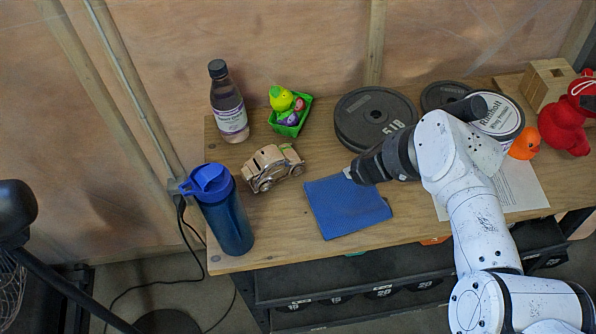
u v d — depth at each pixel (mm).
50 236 1497
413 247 1140
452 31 984
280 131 987
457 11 938
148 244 1653
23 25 812
